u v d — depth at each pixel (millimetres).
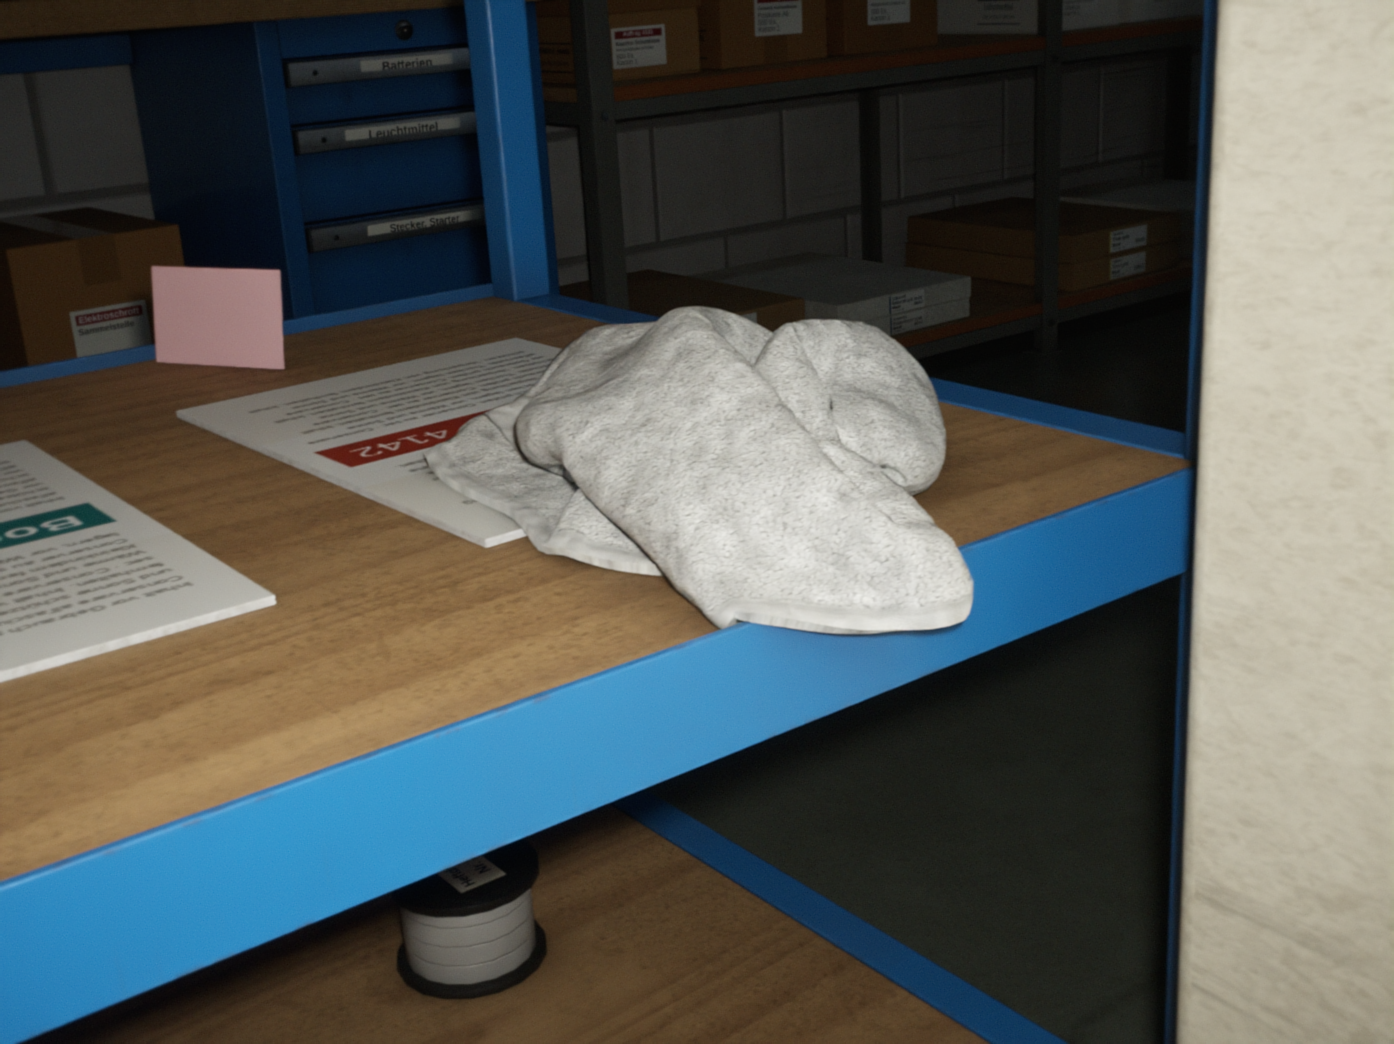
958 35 3207
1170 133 4024
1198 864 594
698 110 3219
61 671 555
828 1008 937
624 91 2490
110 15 1988
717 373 604
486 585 608
